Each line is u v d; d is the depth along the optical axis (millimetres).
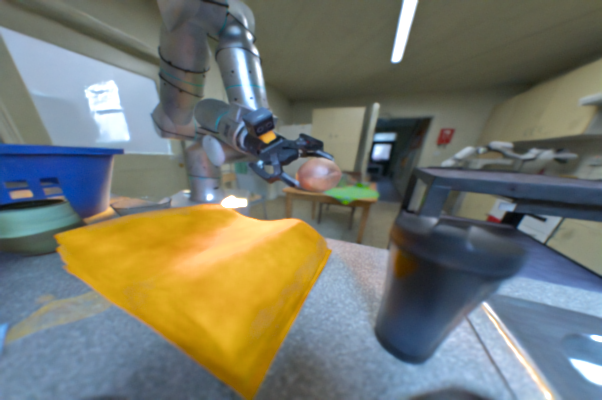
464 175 650
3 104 807
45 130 984
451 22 1298
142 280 148
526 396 123
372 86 2526
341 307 190
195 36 382
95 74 1118
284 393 120
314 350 147
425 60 1809
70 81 1036
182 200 694
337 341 155
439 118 2673
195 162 643
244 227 296
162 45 397
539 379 132
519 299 207
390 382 128
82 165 352
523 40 1458
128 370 129
